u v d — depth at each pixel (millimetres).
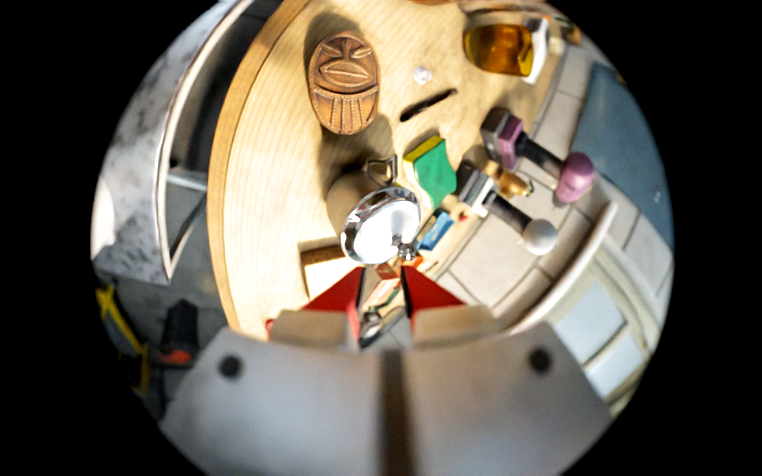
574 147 224
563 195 175
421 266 476
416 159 181
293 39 51
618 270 161
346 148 152
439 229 377
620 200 131
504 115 185
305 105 102
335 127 105
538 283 341
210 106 317
